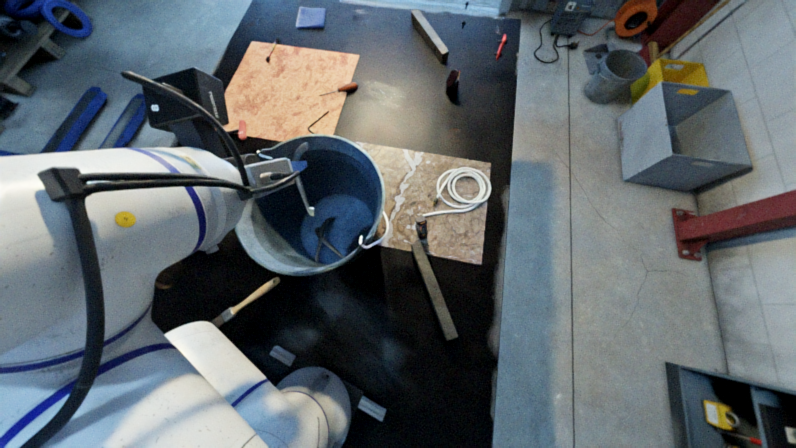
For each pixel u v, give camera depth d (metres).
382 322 0.669
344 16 1.049
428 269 0.670
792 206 1.138
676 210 1.666
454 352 0.643
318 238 0.740
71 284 0.135
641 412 1.334
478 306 0.677
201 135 0.256
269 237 0.591
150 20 2.403
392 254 0.727
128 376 0.175
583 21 2.263
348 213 0.762
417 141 0.846
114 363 0.177
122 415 0.159
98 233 0.144
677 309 1.489
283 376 0.635
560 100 1.992
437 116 0.877
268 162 0.302
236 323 0.677
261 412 0.391
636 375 1.388
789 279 1.220
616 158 1.817
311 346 0.655
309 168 0.658
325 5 1.073
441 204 0.771
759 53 1.502
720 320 1.456
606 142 1.861
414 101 0.900
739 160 1.461
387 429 0.595
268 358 0.648
